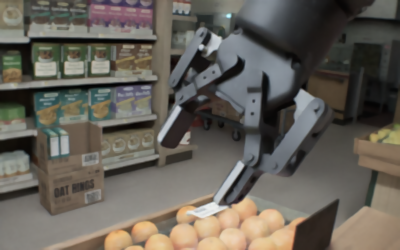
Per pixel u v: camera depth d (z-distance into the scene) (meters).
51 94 2.720
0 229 2.197
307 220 0.563
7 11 2.368
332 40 0.244
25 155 2.668
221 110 4.798
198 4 12.286
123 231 0.910
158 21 3.308
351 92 5.881
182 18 3.369
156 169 3.500
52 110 2.753
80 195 2.589
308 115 0.227
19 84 2.507
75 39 3.169
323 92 6.063
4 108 2.508
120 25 3.081
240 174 0.252
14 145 2.975
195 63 0.305
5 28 2.386
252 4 0.243
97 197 2.704
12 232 2.183
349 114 6.014
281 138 4.021
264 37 0.237
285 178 3.485
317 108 0.222
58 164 2.424
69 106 2.930
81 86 3.048
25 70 2.911
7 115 2.509
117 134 3.232
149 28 3.299
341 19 0.237
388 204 1.989
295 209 2.839
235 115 4.611
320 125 0.230
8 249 2.001
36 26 2.569
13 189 2.544
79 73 2.868
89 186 2.632
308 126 0.225
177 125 0.302
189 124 0.312
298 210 2.824
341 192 3.210
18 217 2.373
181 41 3.582
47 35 2.608
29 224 2.304
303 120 0.228
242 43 0.272
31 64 2.789
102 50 2.970
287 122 4.190
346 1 0.229
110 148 3.148
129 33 3.158
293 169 0.245
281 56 0.248
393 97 7.420
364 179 3.556
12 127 2.550
